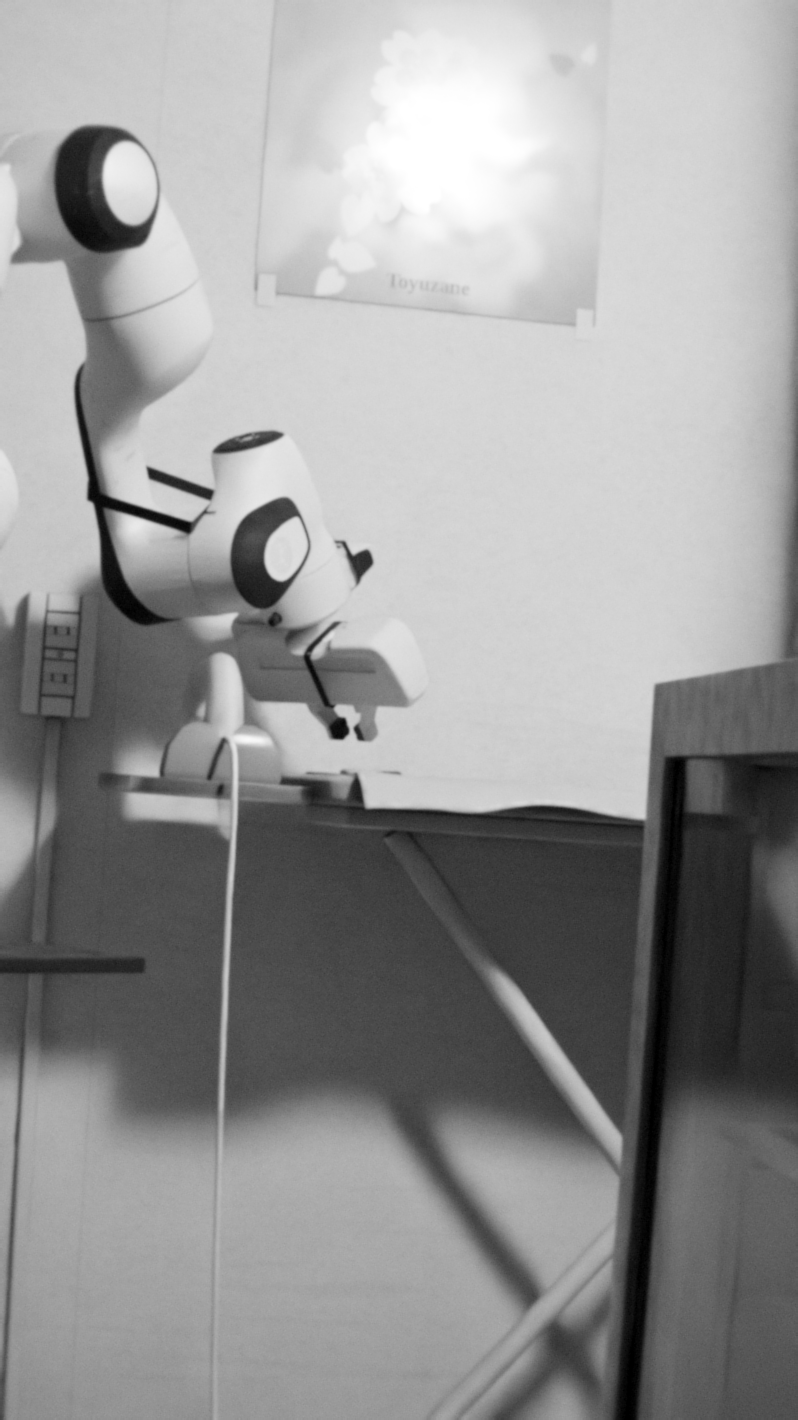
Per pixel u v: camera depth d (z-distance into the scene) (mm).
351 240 2736
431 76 2757
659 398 2802
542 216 2778
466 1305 2740
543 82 2782
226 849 2700
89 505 2679
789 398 2831
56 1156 2659
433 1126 2737
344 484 2732
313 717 2721
